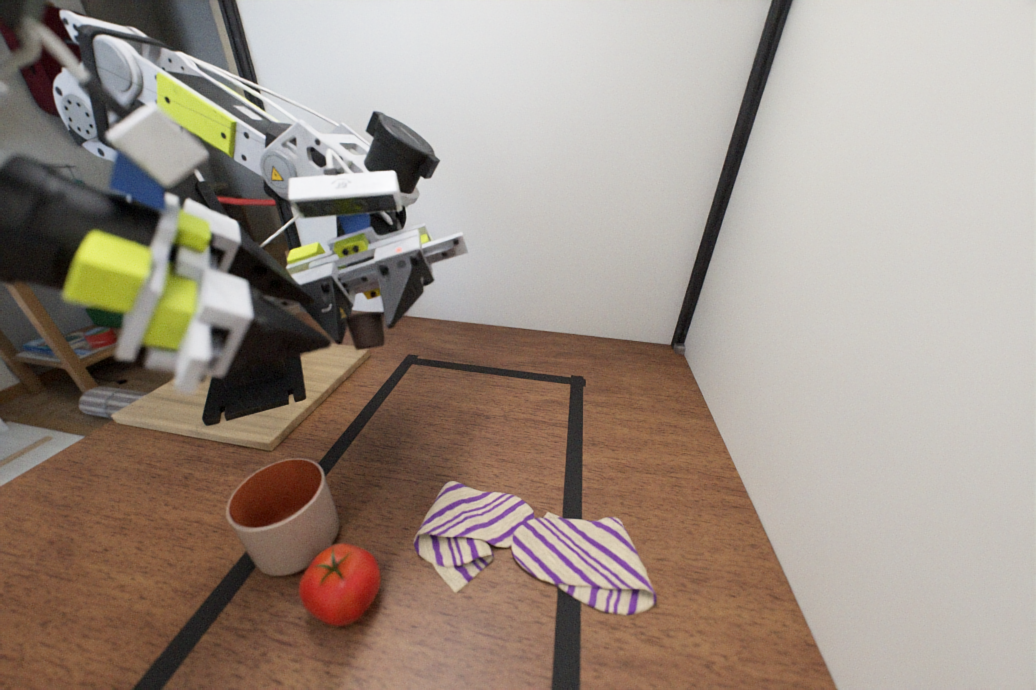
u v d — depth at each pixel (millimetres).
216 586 334
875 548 265
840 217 340
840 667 282
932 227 250
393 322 299
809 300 370
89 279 147
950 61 252
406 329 795
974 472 209
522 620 317
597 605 327
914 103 276
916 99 275
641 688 280
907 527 243
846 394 308
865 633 264
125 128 154
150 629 304
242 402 524
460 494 411
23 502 404
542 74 578
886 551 256
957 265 231
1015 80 211
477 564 356
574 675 285
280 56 636
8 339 1587
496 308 801
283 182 378
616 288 728
